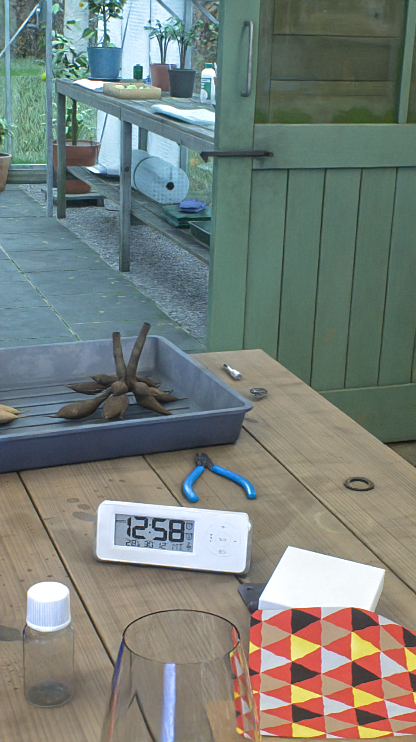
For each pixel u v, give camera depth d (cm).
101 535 109.8
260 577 109.3
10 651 95.6
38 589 87.3
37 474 130.0
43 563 110.2
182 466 133.8
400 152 327.2
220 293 321.9
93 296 514.0
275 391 159.8
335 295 335.7
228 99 305.2
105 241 624.2
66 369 160.7
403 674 93.4
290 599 97.7
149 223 527.8
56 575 108.1
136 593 105.4
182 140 458.6
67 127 751.0
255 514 122.3
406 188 332.6
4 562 110.1
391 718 88.1
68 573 109.2
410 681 92.9
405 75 320.9
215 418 137.8
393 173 329.7
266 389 160.5
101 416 146.9
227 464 134.9
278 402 155.6
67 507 122.1
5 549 112.6
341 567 102.6
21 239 620.9
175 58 632.5
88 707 88.6
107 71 632.2
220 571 109.2
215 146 310.5
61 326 467.6
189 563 109.1
